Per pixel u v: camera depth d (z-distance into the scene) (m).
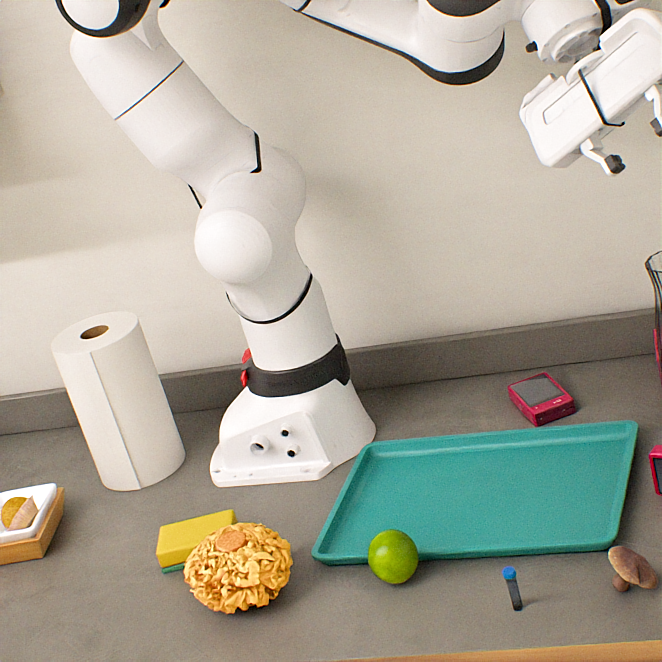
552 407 1.855
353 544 1.725
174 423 2.025
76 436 2.192
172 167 1.785
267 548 1.646
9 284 2.188
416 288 2.037
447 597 1.589
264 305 1.819
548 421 1.860
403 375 2.053
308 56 1.917
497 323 2.034
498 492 1.742
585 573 1.562
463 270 2.008
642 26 1.512
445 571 1.633
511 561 1.617
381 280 2.044
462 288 2.021
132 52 1.725
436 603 1.584
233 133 1.797
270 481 1.910
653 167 1.880
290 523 1.810
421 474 1.826
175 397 2.158
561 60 1.607
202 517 1.818
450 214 1.974
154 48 1.736
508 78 1.870
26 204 2.117
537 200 1.937
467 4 1.558
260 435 1.907
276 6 1.895
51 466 2.125
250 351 1.904
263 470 1.927
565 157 1.595
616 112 1.544
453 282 2.020
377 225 2.006
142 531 1.889
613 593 1.519
